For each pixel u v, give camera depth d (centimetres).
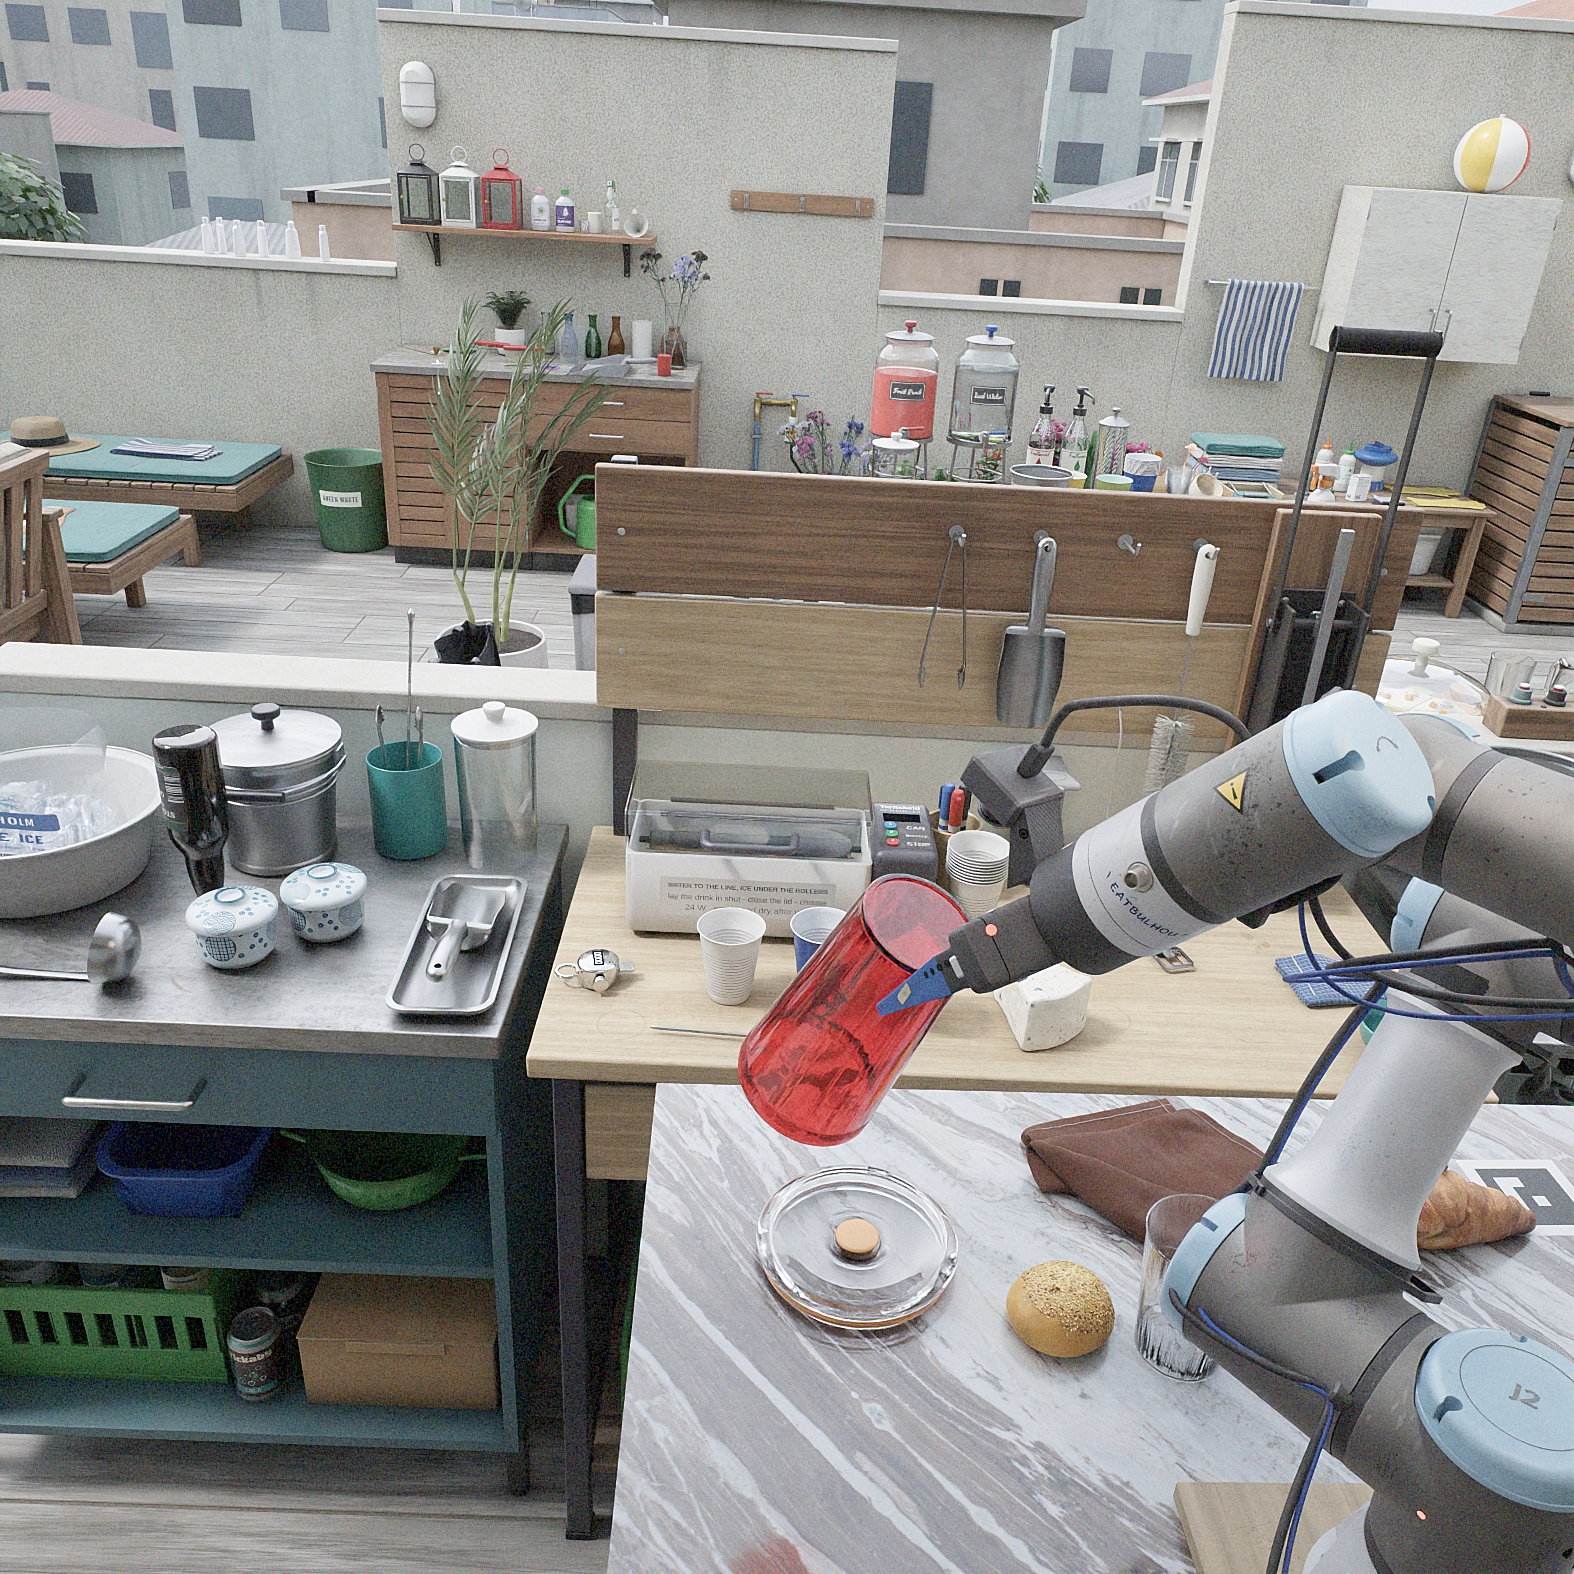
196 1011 136.1
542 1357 195.0
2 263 527.7
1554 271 528.7
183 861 162.9
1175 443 558.9
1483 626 539.3
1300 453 560.8
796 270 528.7
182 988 139.4
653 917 151.6
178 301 534.0
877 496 152.9
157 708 170.4
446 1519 171.7
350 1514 171.8
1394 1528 66.2
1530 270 501.0
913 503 153.2
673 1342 89.7
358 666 175.8
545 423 505.8
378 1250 157.7
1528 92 500.6
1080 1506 80.5
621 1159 142.7
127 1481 174.0
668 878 149.3
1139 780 174.9
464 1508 173.1
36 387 549.0
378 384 499.4
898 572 156.9
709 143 508.5
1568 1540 61.0
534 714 170.3
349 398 550.9
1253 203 517.8
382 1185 155.3
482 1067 139.2
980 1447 83.8
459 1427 169.5
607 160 511.1
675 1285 94.2
